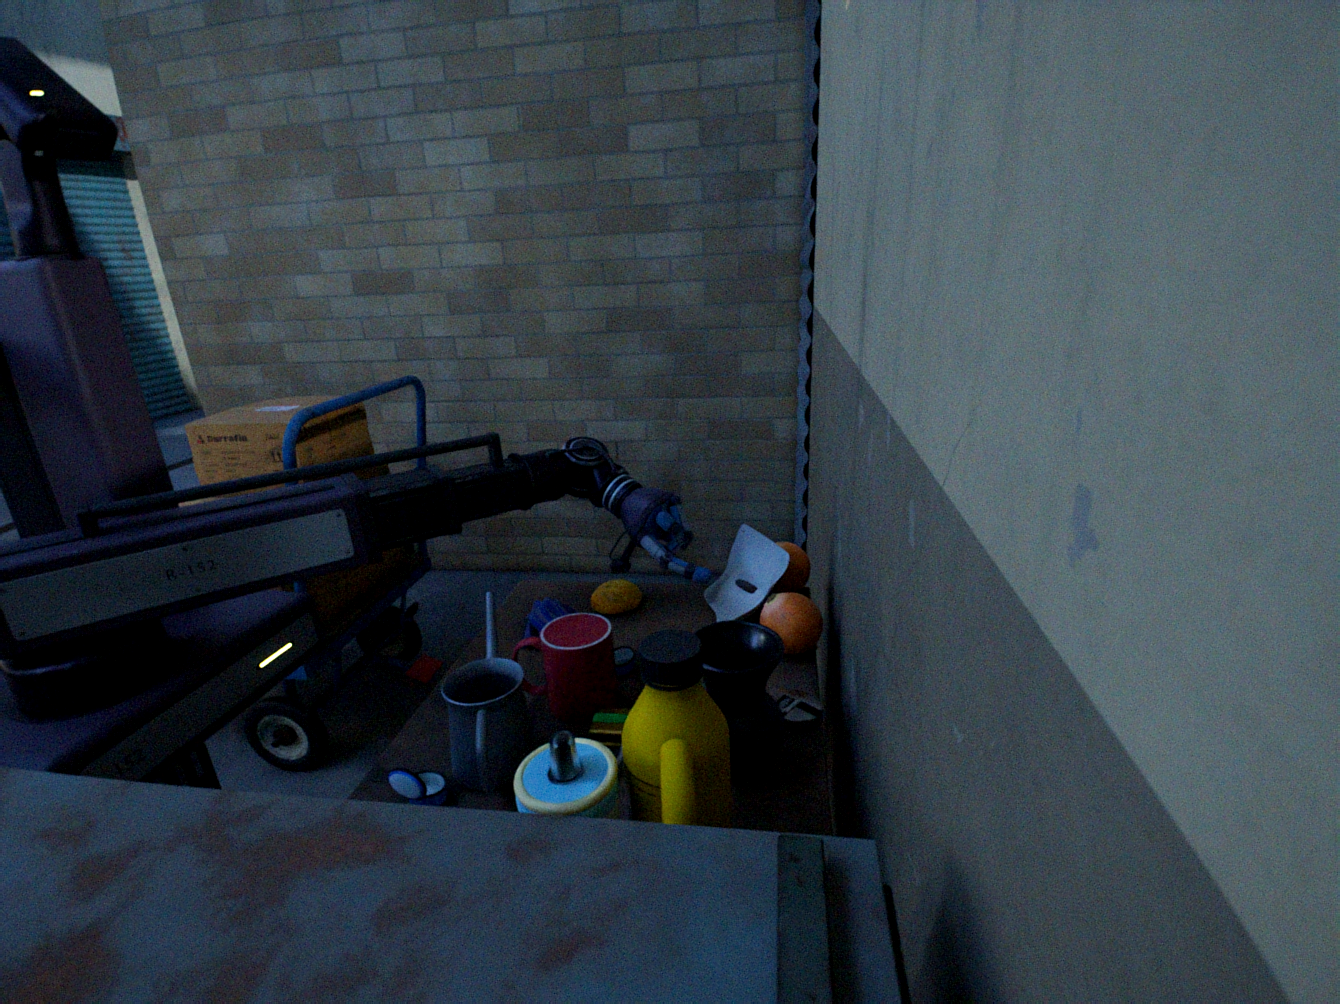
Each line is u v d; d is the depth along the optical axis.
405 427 2.812
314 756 1.805
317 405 1.523
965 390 0.295
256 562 0.742
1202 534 0.130
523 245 2.479
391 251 2.555
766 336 2.474
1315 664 0.101
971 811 0.282
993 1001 0.250
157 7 2.350
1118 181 0.163
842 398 0.859
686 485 2.730
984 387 0.268
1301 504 0.105
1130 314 0.157
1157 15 0.144
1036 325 0.215
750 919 0.276
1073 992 0.183
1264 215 0.112
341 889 0.299
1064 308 0.194
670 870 0.300
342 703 2.130
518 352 2.628
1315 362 0.102
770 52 2.155
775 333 2.466
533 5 2.199
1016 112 0.234
